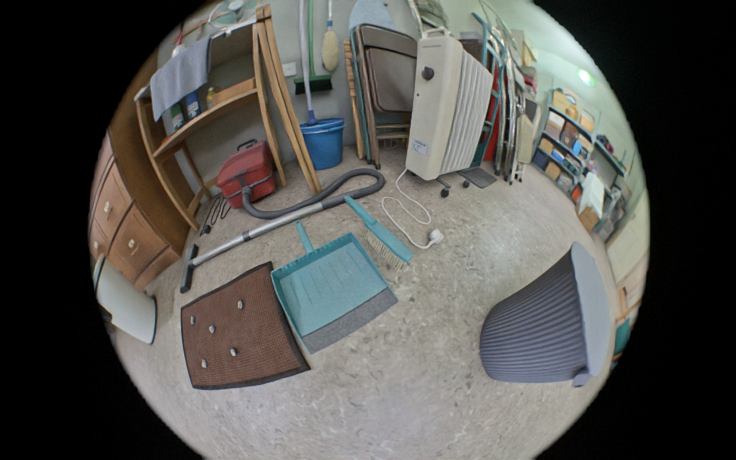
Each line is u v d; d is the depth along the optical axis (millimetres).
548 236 455
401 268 387
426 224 494
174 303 204
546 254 382
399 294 341
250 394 133
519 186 803
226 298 283
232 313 260
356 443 90
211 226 484
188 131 235
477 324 270
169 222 295
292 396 162
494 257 398
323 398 172
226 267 358
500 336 182
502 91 458
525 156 633
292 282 349
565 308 63
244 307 279
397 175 713
